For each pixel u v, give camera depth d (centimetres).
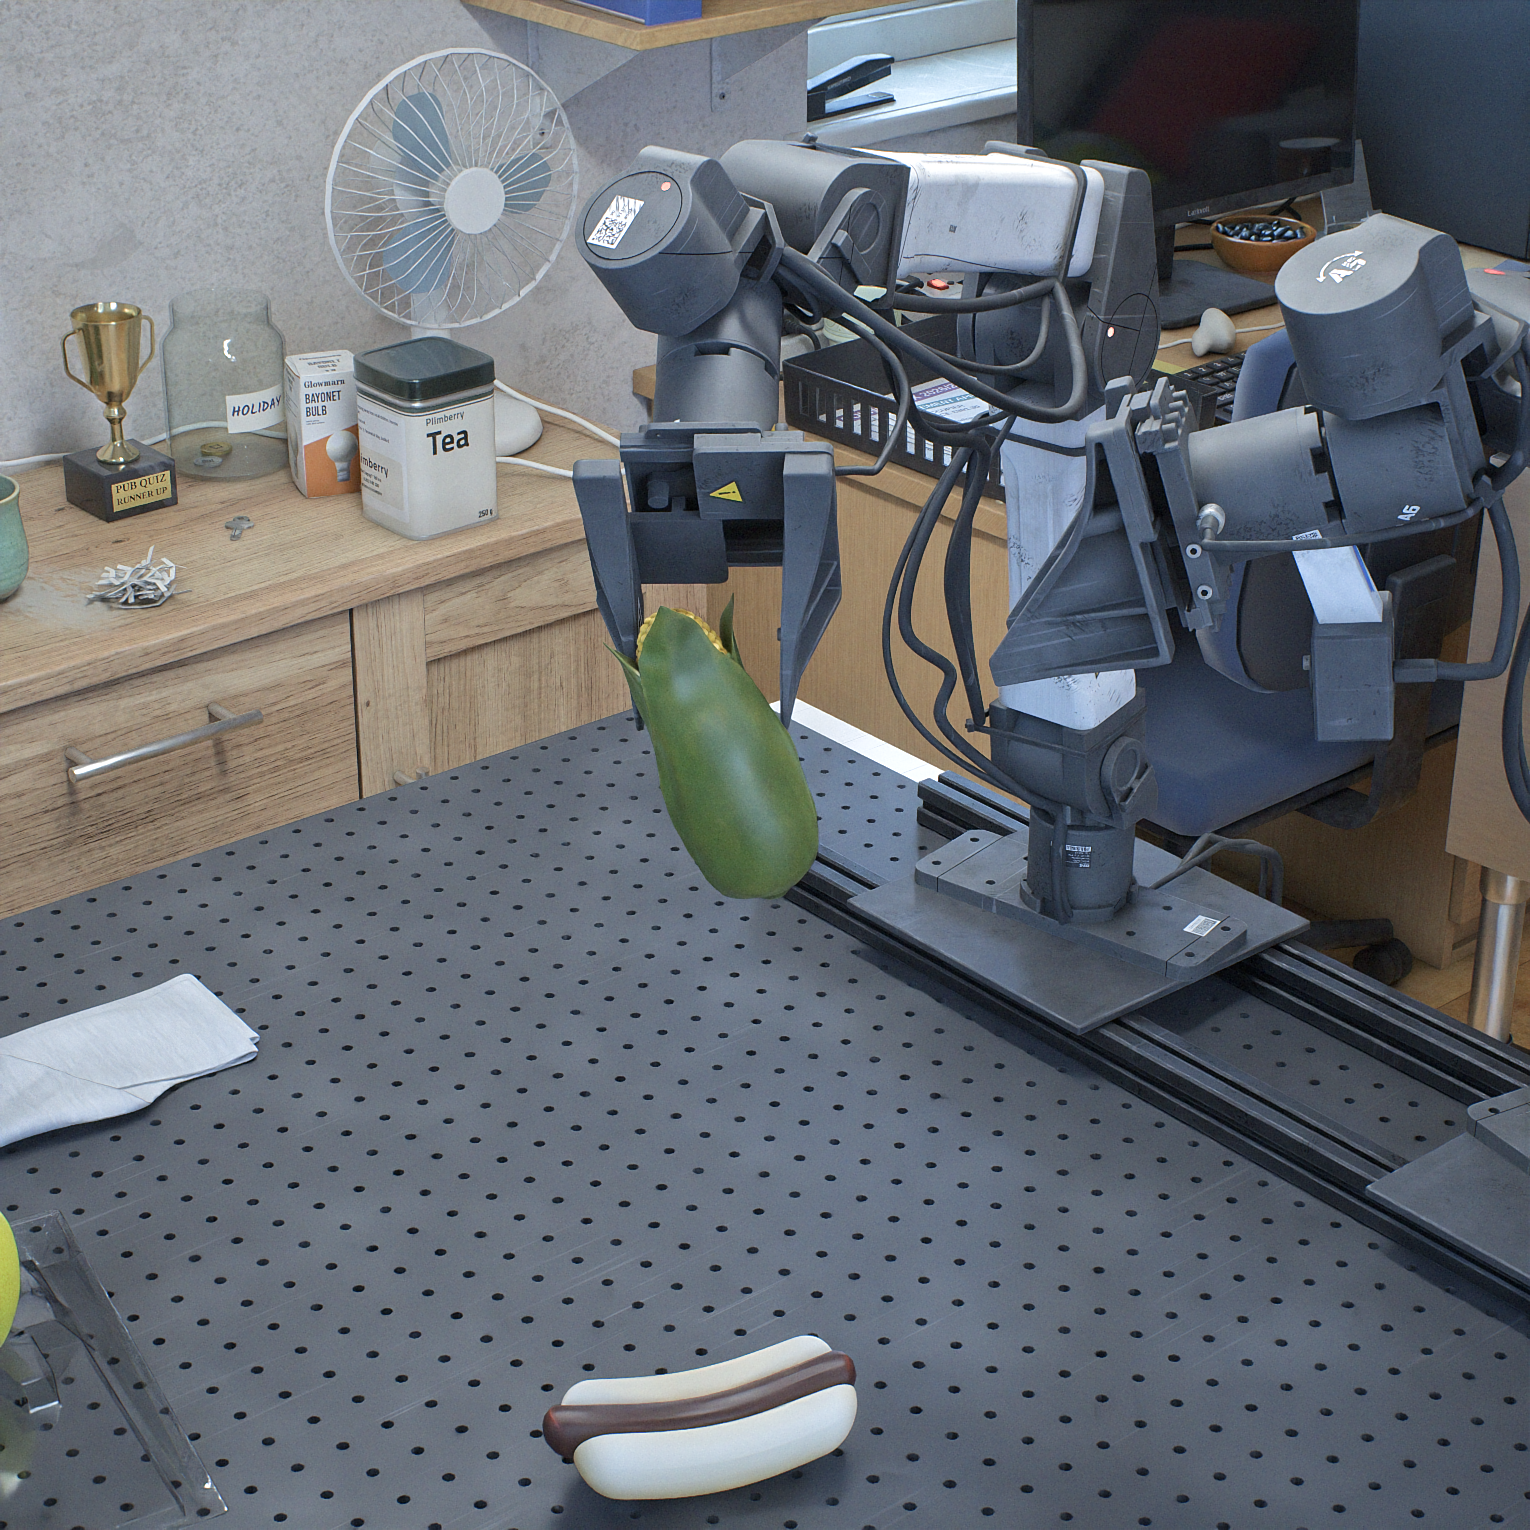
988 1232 161.2
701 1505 141.3
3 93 262.1
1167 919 182.3
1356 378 121.2
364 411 258.7
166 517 263.3
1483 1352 152.1
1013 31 362.2
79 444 278.4
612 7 275.8
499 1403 147.9
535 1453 144.6
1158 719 313.5
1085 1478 143.2
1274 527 126.2
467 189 266.0
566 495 268.7
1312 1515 140.9
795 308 144.4
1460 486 124.5
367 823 203.2
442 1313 154.4
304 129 283.1
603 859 198.8
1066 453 165.3
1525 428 123.8
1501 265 298.1
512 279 304.8
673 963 186.6
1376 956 349.9
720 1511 140.9
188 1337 152.5
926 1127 170.3
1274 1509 141.3
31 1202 163.1
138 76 270.0
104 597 246.1
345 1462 143.9
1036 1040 178.7
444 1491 142.0
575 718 274.7
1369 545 293.4
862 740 215.9
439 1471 143.3
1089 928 181.3
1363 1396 148.9
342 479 267.8
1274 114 337.9
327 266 289.8
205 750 247.9
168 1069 173.8
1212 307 334.8
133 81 269.8
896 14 349.5
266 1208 162.7
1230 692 319.6
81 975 184.8
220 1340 152.3
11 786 236.8
